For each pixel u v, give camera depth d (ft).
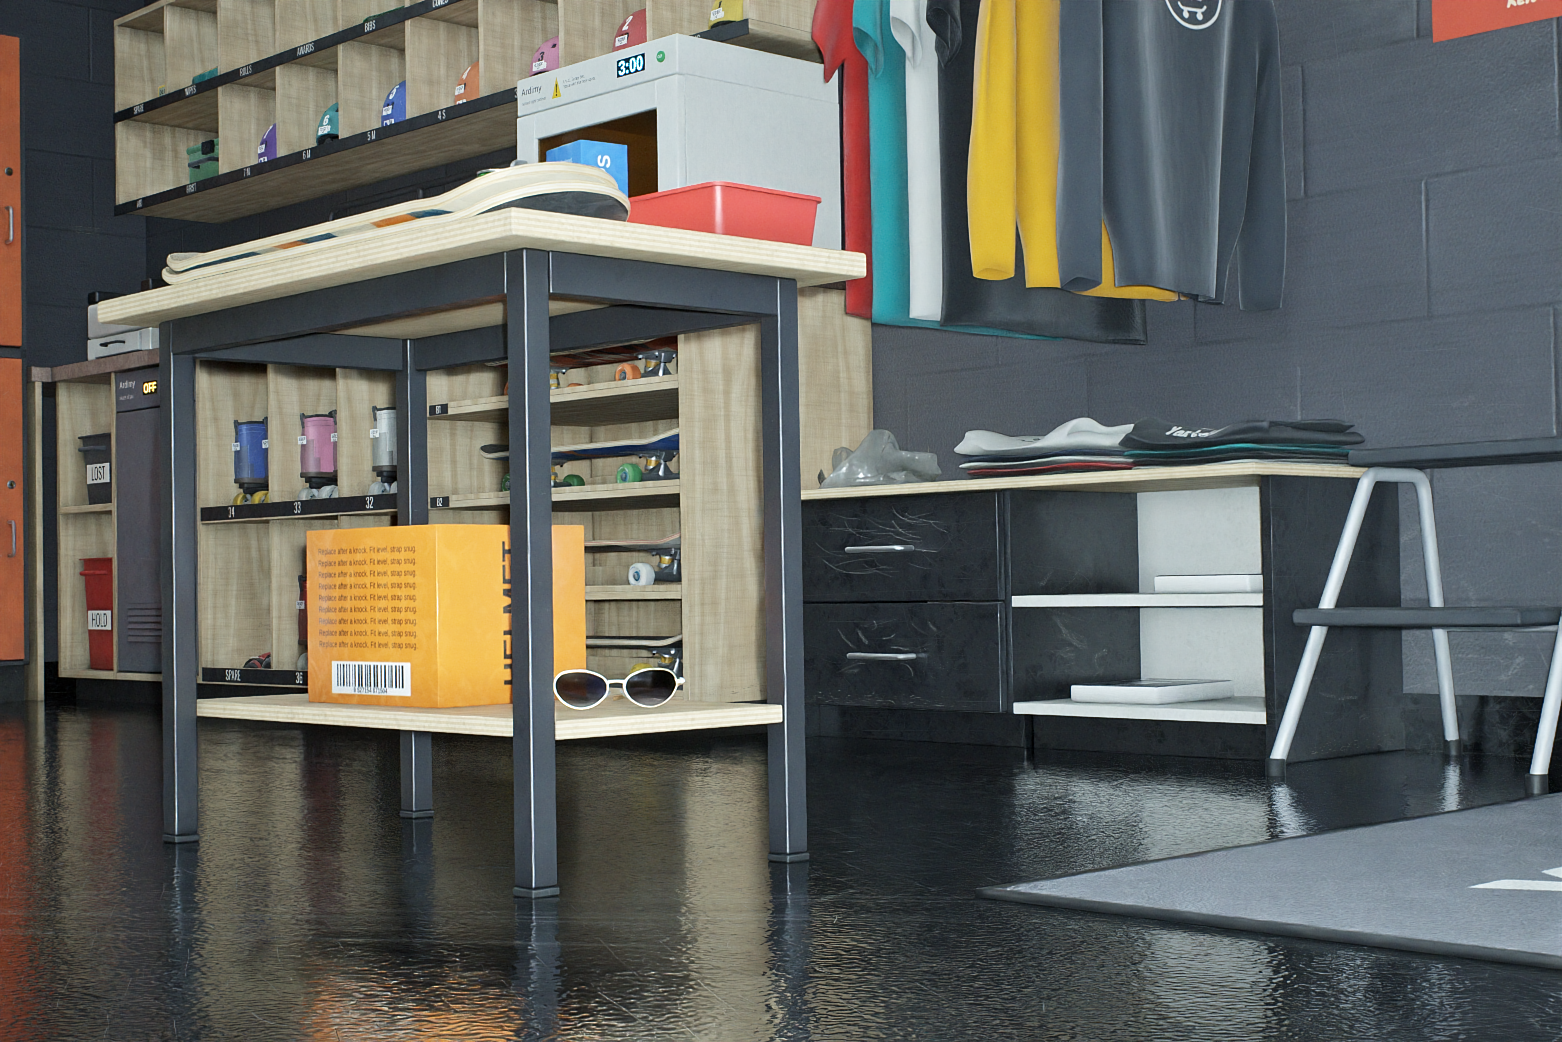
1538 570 10.877
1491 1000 4.700
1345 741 11.018
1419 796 8.992
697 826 8.335
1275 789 9.386
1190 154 11.109
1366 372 11.591
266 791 10.098
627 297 6.793
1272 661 10.616
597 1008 4.780
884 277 11.709
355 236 7.067
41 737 14.202
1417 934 5.422
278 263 7.237
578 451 14.322
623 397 13.787
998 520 11.834
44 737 14.197
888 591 12.416
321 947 5.659
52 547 20.805
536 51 15.538
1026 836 7.831
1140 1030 4.451
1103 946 5.471
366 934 5.860
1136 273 10.729
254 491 17.401
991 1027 4.506
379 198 18.415
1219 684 11.818
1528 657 10.913
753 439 13.499
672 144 13.331
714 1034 4.483
